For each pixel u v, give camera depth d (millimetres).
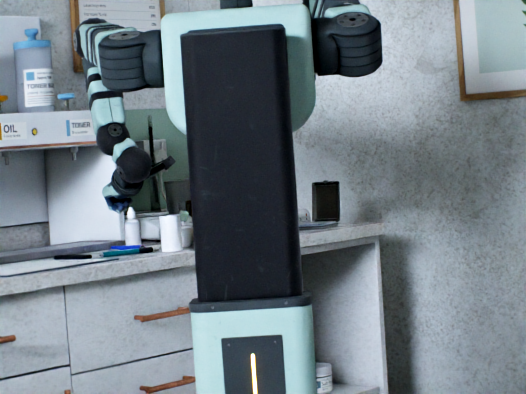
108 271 2741
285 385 2367
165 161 2837
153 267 2837
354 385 3517
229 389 2371
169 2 3789
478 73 3453
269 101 2367
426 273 3615
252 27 2476
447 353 3588
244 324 2368
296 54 2475
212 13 2484
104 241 3250
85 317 2717
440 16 3532
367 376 3500
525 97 3387
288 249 2376
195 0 3869
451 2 3507
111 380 2763
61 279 2646
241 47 2366
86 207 3299
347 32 2518
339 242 3346
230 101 2370
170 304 2900
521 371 3445
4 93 3300
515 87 3386
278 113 2368
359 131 3725
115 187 2815
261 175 2372
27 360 2600
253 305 2364
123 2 3629
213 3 3925
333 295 3554
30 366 2605
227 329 2369
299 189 3873
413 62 3596
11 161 3311
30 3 3410
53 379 2647
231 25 2479
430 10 3550
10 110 3313
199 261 2389
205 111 2373
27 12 3402
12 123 2991
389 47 3642
